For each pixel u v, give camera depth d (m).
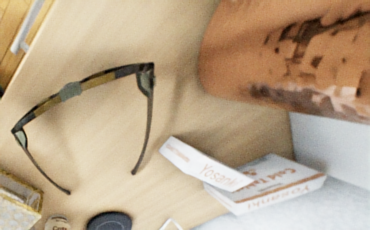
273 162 0.207
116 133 0.205
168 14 0.138
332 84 0.081
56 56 0.158
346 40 0.072
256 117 0.189
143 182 0.253
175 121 0.194
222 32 0.124
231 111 0.186
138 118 0.193
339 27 0.073
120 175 0.246
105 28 0.145
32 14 0.194
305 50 0.084
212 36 0.133
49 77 0.169
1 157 0.230
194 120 0.193
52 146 0.218
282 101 0.108
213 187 0.232
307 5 0.081
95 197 0.275
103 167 0.237
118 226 0.307
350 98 0.079
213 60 0.136
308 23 0.081
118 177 0.248
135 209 0.292
